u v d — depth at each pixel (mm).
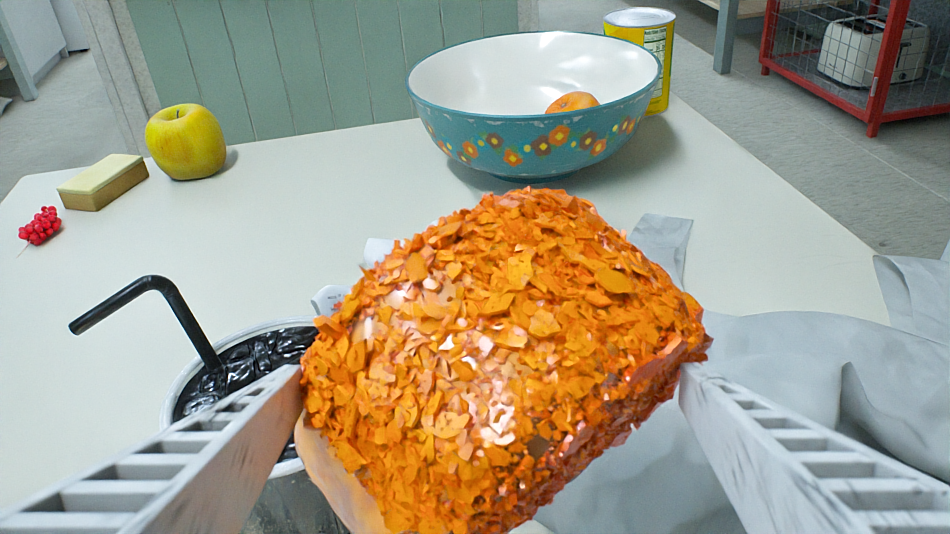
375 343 143
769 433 115
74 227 670
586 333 141
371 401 142
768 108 2622
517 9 1741
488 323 141
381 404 141
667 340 151
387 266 148
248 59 1679
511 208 158
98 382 479
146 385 473
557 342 140
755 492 113
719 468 131
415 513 137
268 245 615
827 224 575
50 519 89
